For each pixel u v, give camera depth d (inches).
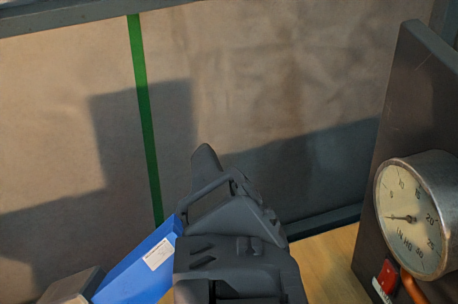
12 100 30.38
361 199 46.89
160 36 31.12
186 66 32.91
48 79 30.36
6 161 32.60
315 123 39.51
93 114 32.70
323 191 44.48
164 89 33.36
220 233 13.04
